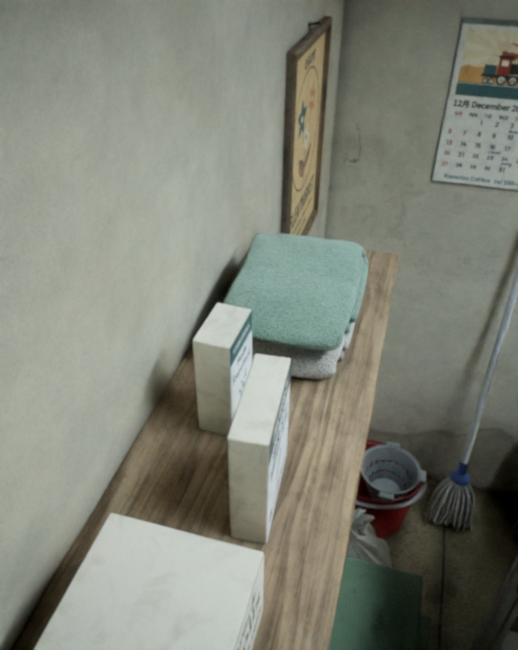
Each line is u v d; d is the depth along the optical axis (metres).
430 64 1.537
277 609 0.510
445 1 1.446
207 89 0.691
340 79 1.618
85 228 0.482
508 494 2.386
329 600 0.517
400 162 1.709
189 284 0.747
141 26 0.514
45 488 0.492
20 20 0.366
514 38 1.448
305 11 1.105
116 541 0.459
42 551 0.506
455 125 1.604
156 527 0.469
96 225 0.499
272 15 0.898
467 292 1.899
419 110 1.611
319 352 0.730
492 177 1.659
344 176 1.779
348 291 0.737
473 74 1.519
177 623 0.410
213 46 0.686
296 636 0.492
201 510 0.587
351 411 0.699
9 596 0.468
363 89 1.618
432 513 2.260
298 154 1.231
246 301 0.725
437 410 2.225
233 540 0.561
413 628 1.386
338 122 1.689
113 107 0.492
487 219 1.740
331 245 0.812
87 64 0.445
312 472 0.627
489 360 2.030
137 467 0.628
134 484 0.611
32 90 0.389
